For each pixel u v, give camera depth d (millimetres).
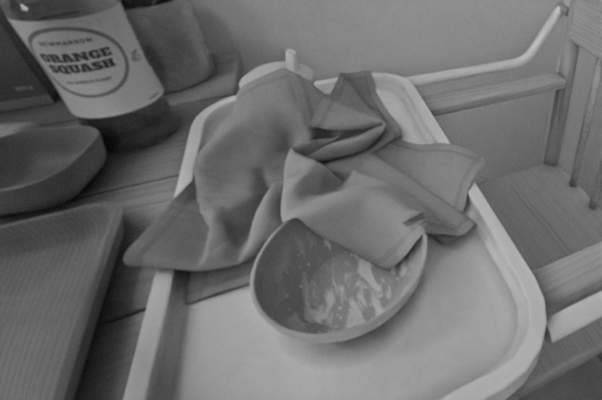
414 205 344
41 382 269
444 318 306
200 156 402
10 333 294
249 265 333
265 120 411
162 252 311
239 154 419
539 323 290
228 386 261
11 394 262
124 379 279
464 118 1099
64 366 259
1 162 417
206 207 354
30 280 329
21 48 507
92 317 294
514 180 752
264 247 294
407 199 349
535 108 1204
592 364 992
